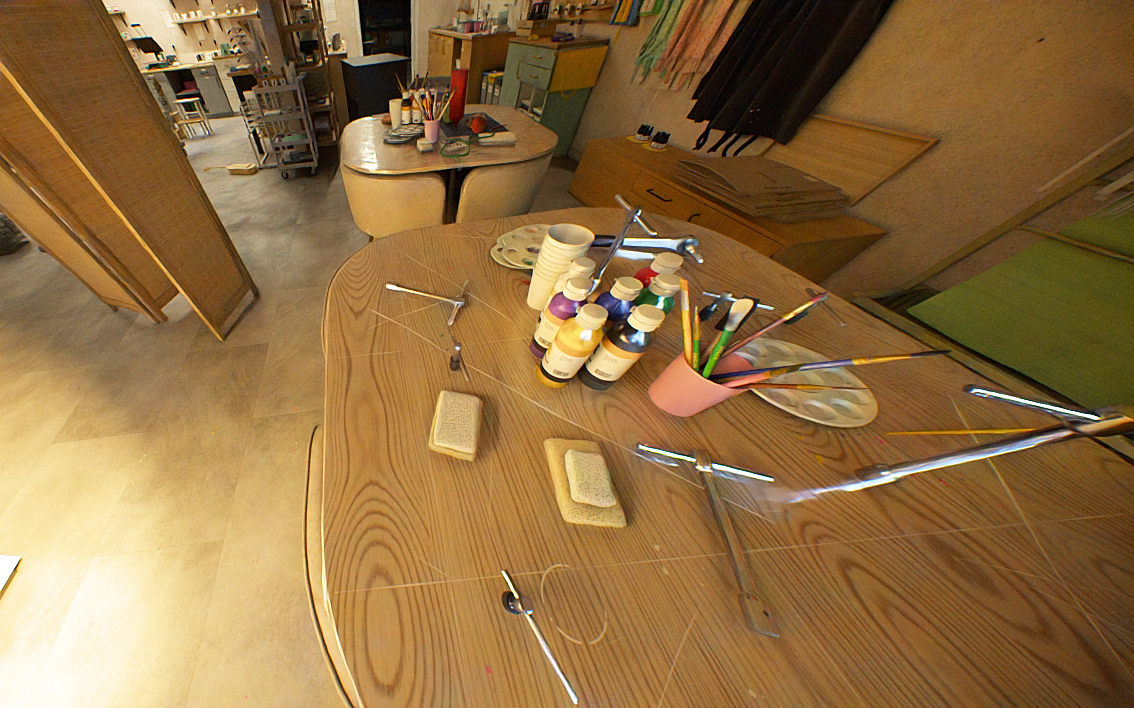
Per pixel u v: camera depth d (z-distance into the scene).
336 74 3.666
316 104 3.240
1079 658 0.269
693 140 1.938
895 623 0.292
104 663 0.836
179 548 1.010
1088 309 0.858
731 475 0.388
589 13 2.587
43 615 0.917
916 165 1.168
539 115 2.916
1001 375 0.900
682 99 1.972
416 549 0.360
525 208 1.446
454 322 0.612
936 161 1.127
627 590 0.322
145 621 0.890
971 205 1.072
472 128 1.447
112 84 1.026
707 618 0.303
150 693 0.791
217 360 1.571
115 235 1.500
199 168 3.804
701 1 1.677
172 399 1.424
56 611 0.922
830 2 1.247
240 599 0.907
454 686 0.286
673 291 0.415
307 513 0.429
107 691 0.800
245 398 1.397
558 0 2.939
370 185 1.294
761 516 0.356
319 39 2.787
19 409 1.454
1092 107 0.878
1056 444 0.384
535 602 0.321
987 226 1.048
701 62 1.735
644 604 0.314
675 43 1.845
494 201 1.347
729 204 1.482
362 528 0.379
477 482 0.406
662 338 0.545
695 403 0.411
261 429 1.283
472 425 0.421
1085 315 0.862
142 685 0.802
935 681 0.267
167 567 0.976
